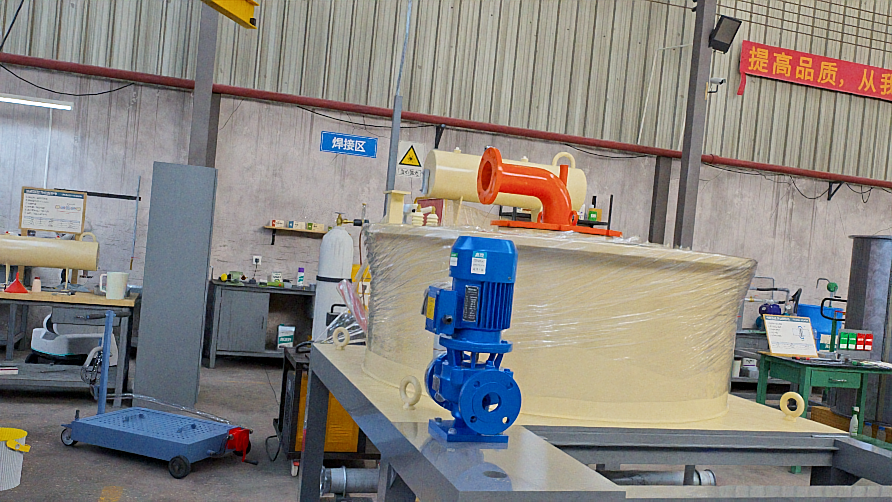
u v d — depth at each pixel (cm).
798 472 586.1
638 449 247.2
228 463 479.3
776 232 1054.0
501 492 170.7
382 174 893.9
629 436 246.0
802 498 194.3
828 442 268.8
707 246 1023.5
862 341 652.5
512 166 311.0
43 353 658.1
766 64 1030.0
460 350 210.7
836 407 704.6
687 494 187.1
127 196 816.0
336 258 528.1
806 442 266.1
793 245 1062.9
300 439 472.4
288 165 862.8
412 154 902.7
